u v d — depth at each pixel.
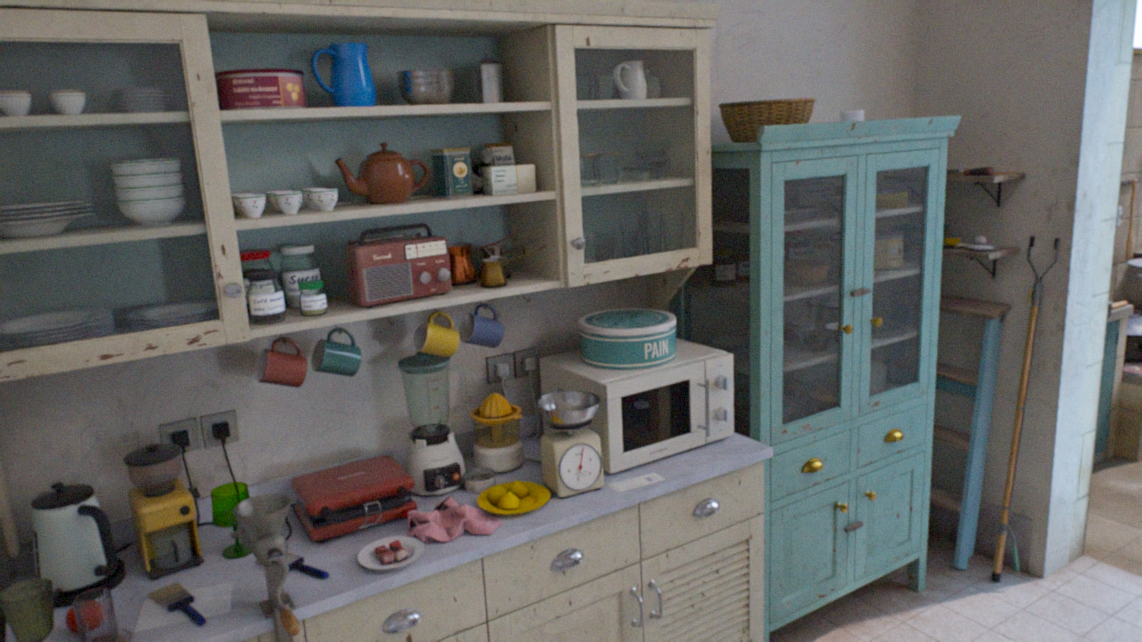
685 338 2.790
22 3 1.461
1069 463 3.174
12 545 1.811
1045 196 2.976
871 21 3.138
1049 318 3.034
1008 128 3.050
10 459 1.845
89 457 1.930
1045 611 3.002
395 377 2.316
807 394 2.877
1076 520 3.284
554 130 2.121
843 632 2.941
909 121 2.637
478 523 1.948
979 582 3.209
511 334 2.498
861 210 2.626
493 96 2.127
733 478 2.349
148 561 1.828
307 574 1.811
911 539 3.082
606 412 2.191
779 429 2.581
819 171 2.492
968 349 3.329
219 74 1.747
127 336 1.646
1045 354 3.068
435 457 2.160
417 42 2.161
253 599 1.721
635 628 2.235
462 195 2.107
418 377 2.354
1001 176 2.940
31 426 1.857
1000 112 3.066
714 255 2.602
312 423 2.207
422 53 2.173
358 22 1.867
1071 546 3.297
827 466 2.740
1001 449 3.277
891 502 2.975
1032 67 2.943
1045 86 2.916
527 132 2.229
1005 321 3.179
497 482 2.243
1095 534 3.524
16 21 1.468
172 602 1.694
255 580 1.797
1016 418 3.097
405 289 2.005
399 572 1.799
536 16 2.009
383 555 1.820
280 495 1.692
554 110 2.112
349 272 1.980
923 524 3.108
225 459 2.099
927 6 3.242
